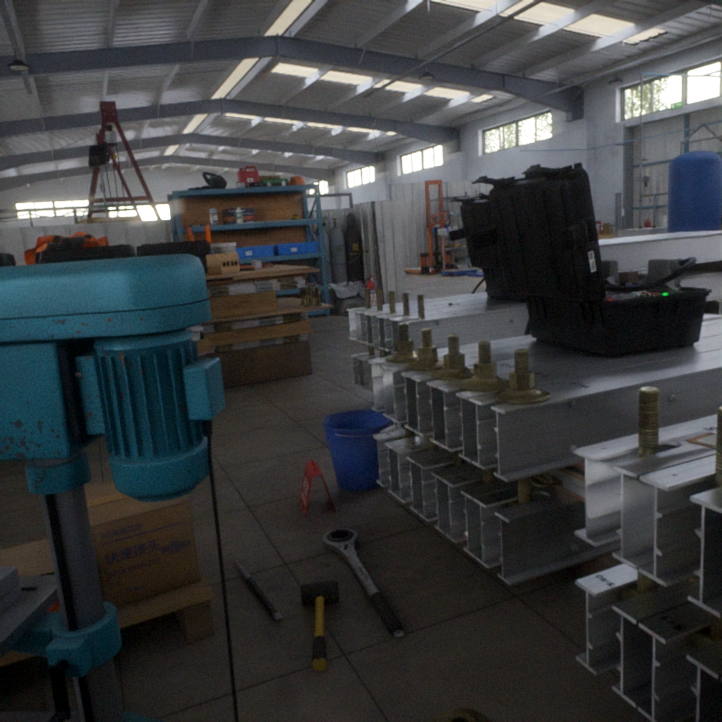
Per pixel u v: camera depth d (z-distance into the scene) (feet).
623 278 18.144
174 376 3.381
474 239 7.686
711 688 3.521
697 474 3.614
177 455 3.428
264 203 26.527
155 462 3.369
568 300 7.015
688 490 3.656
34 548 5.392
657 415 3.973
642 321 6.607
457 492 6.181
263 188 24.679
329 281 27.622
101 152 24.235
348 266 28.036
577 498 5.552
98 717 3.882
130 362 3.278
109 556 5.226
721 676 3.369
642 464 3.815
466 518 5.907
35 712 4.513
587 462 4.050
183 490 3.481
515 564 5.500
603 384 5.672
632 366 6.253
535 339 8.033
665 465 3.775
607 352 6.629
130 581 5.338
